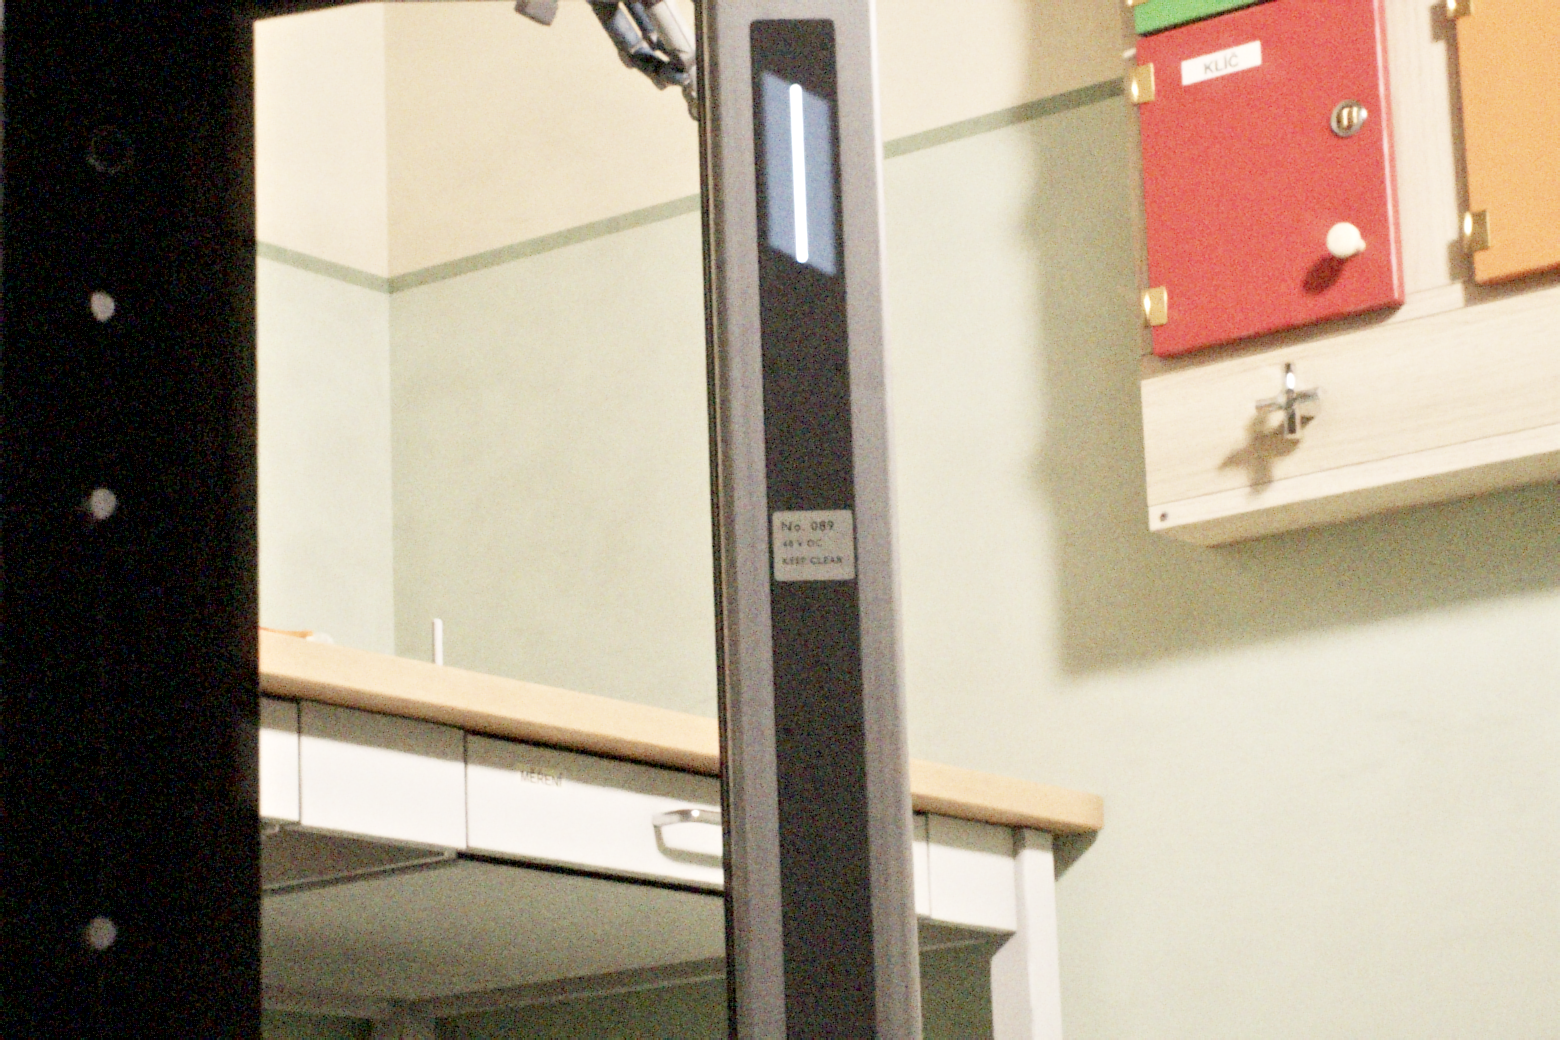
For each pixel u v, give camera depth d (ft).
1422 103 10.676
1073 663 11.410
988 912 10.992
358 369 13.007
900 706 6.417
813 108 6.612
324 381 12.878
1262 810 10.983
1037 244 11.698
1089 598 11.411
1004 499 11.631
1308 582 11.006
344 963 10.994
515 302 12.842
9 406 4.116
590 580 12.489
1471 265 10.518
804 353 6.522
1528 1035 10.428
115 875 4.163
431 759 9.420
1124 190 11.550
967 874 10.947
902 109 12.058
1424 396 10.540
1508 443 10.378
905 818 6.379
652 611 12.327
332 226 13.023
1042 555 11.526
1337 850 10.831
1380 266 10.614
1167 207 11.030
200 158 4.291
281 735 9.062
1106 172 11.596
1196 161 10.997
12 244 4.156
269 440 12.647
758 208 6.571
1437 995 10.595
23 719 4.074
